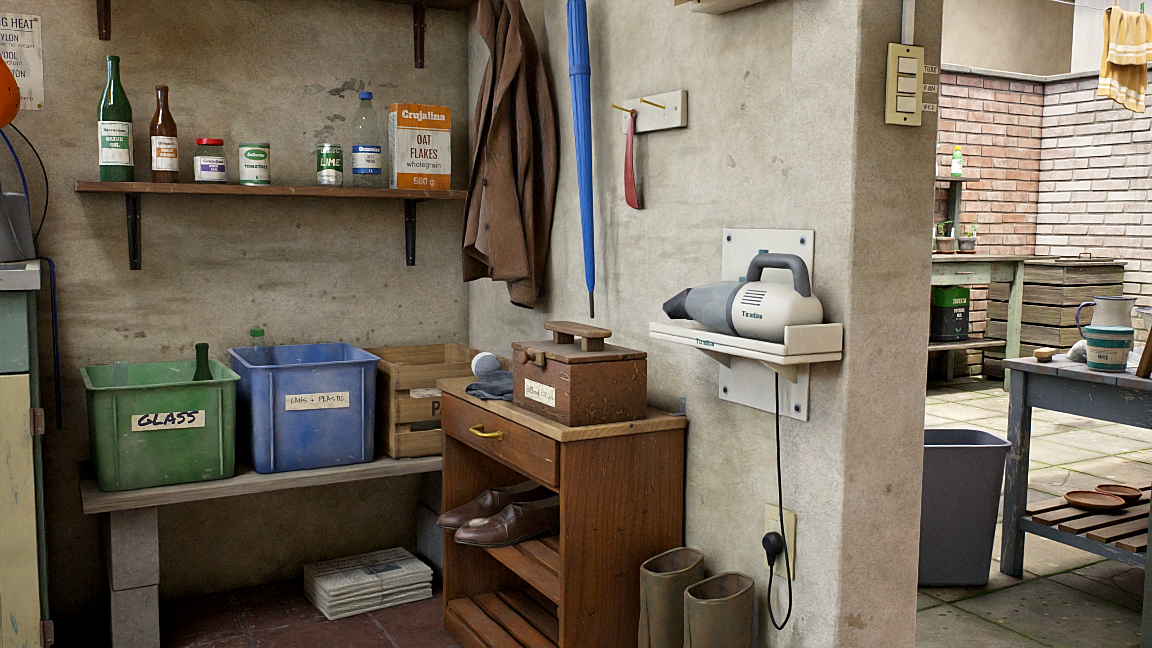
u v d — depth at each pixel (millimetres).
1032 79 6395
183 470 2172
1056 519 2674
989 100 6259
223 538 2586
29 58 2269
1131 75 4099
